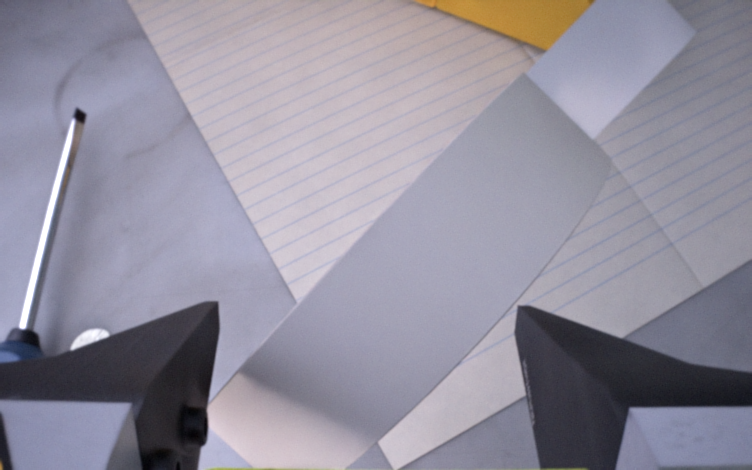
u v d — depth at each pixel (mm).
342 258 119
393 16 361
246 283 318
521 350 146
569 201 128
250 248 323
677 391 98
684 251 325
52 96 347
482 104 346
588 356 113
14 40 357
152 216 327
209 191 331
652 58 191
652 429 86
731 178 337
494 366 308
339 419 127
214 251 323
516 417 303
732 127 345
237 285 318
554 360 123
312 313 121
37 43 356
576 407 111
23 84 349
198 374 128
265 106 344
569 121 144
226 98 345
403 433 300
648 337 313
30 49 355
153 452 97
